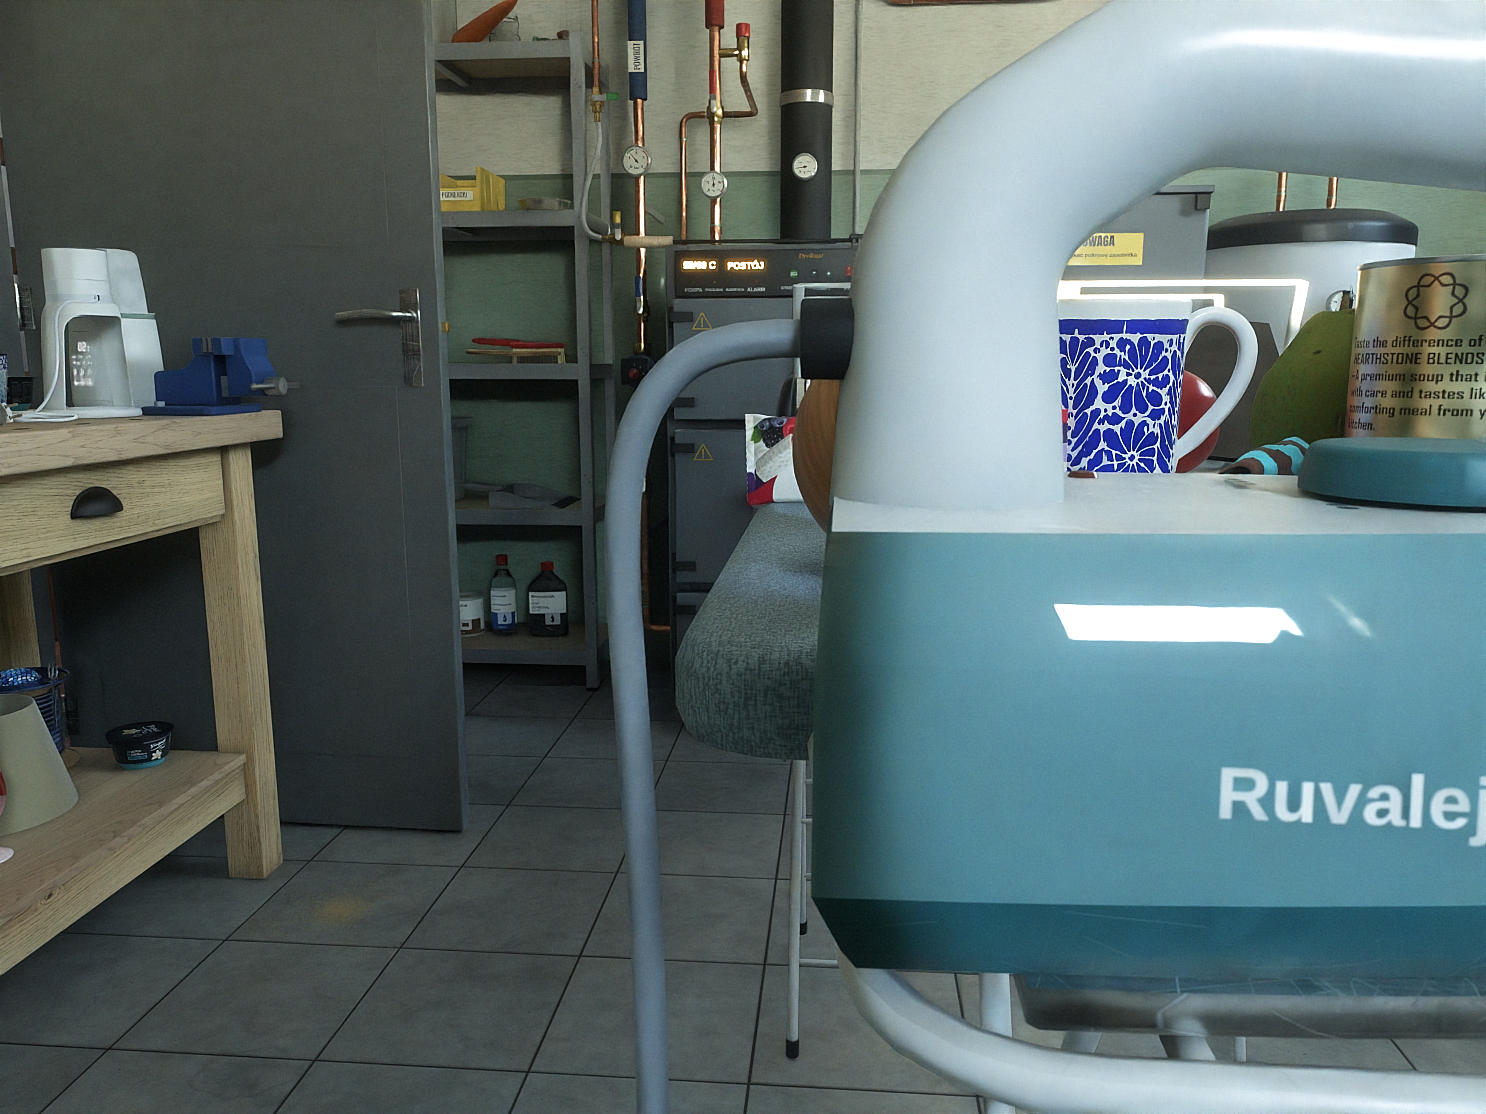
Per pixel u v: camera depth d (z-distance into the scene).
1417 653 0.143
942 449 0.171
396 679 2.224
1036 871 0.143
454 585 2.191
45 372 1.713
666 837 2.257
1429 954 0.144
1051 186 0.167
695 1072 1.511
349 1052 1.555
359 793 2.279
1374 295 0.481
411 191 2.052
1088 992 0.143
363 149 2.047
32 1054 1.551
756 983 1.727
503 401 3.484
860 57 3.200
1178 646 0.143
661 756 2.719
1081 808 0.142
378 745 2.254
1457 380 0.457
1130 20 0.165
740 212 3.322
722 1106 1.442
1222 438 0.697
